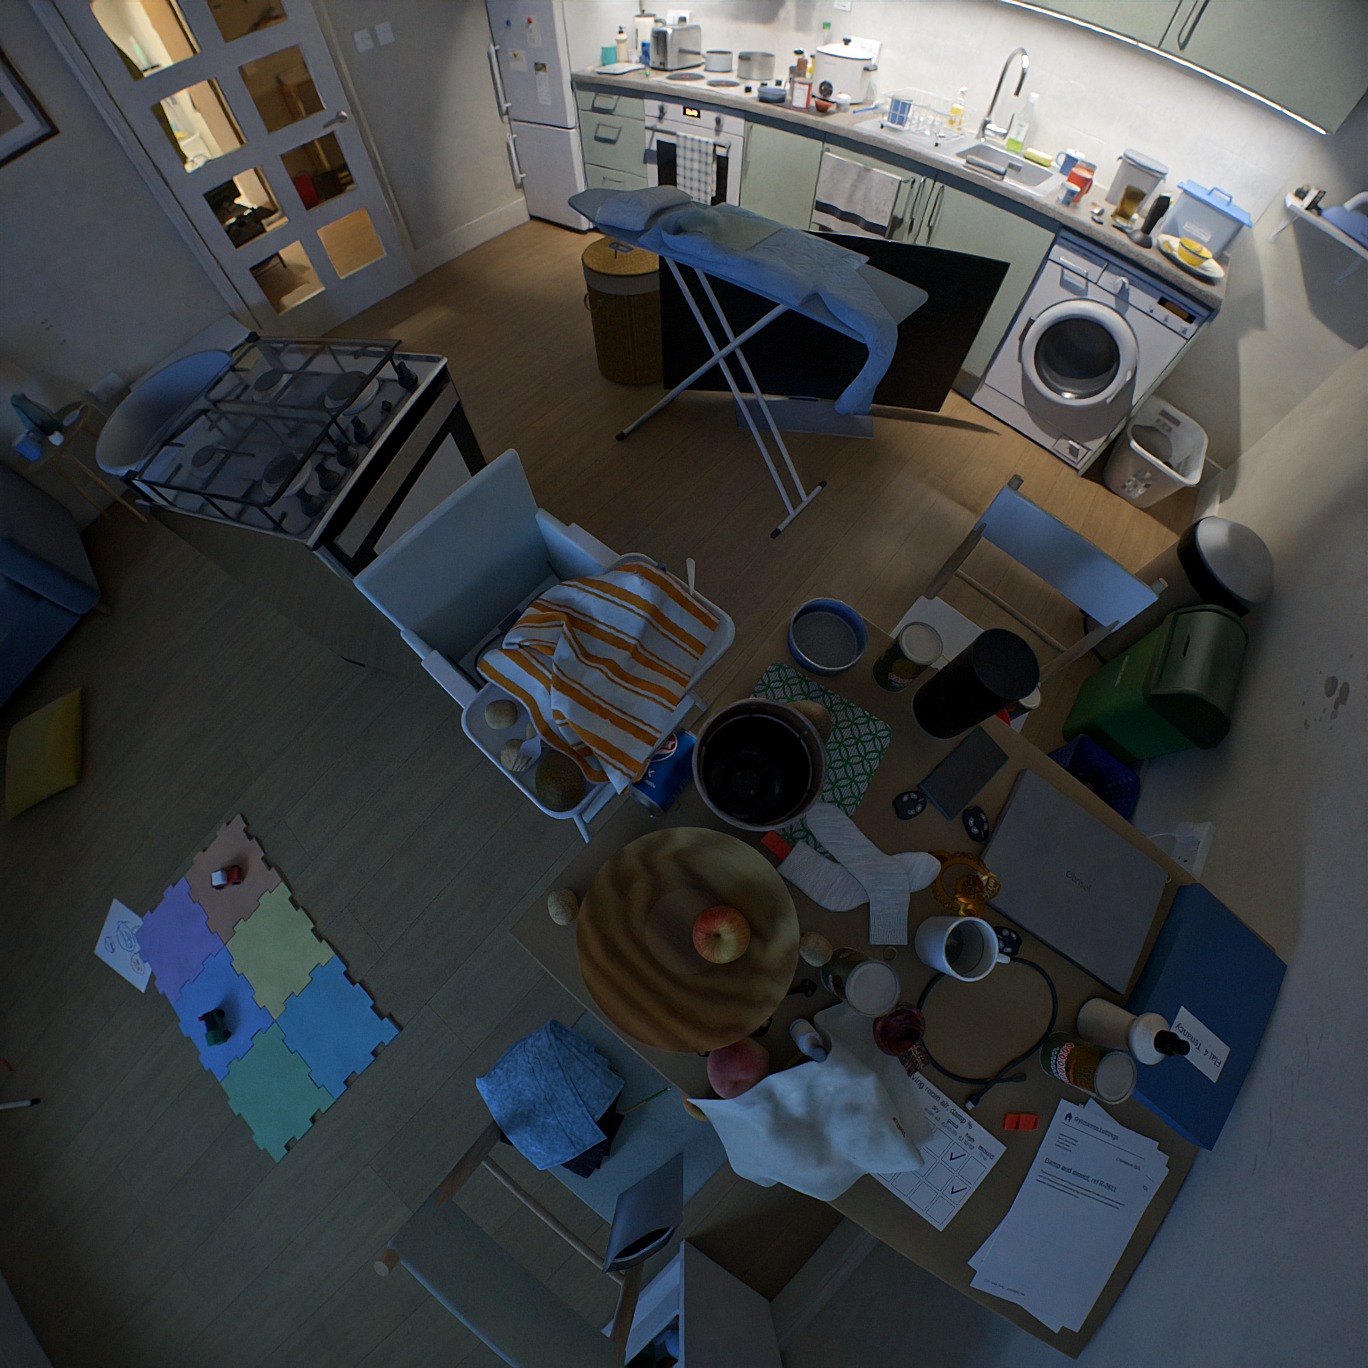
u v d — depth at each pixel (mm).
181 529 892
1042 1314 443
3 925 1219
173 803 1431
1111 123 1256
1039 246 1432
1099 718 1345
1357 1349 202
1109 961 620
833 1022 617
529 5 1637
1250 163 1053
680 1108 807
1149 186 1237
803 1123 549
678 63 1818
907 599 1724
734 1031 563
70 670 1622
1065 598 1735
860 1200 532
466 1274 466
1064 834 695
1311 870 651
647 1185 708
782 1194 1061
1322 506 1096
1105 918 644
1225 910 615
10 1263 773
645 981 630
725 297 1666
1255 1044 532
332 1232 976
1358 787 640
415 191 2236
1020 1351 481
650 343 1948
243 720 1550
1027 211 1370
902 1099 576
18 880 1287
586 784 743
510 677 740
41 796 1352
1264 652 1089
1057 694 1590
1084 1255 471
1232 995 565
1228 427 1728
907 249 1426
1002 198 1389
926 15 1325
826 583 1745
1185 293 1241
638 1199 673
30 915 1244
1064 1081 543
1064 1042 569
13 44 732
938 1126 561
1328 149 867
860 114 1586
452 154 2224
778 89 1605
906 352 1799
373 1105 1127
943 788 739
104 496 1933
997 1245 490
